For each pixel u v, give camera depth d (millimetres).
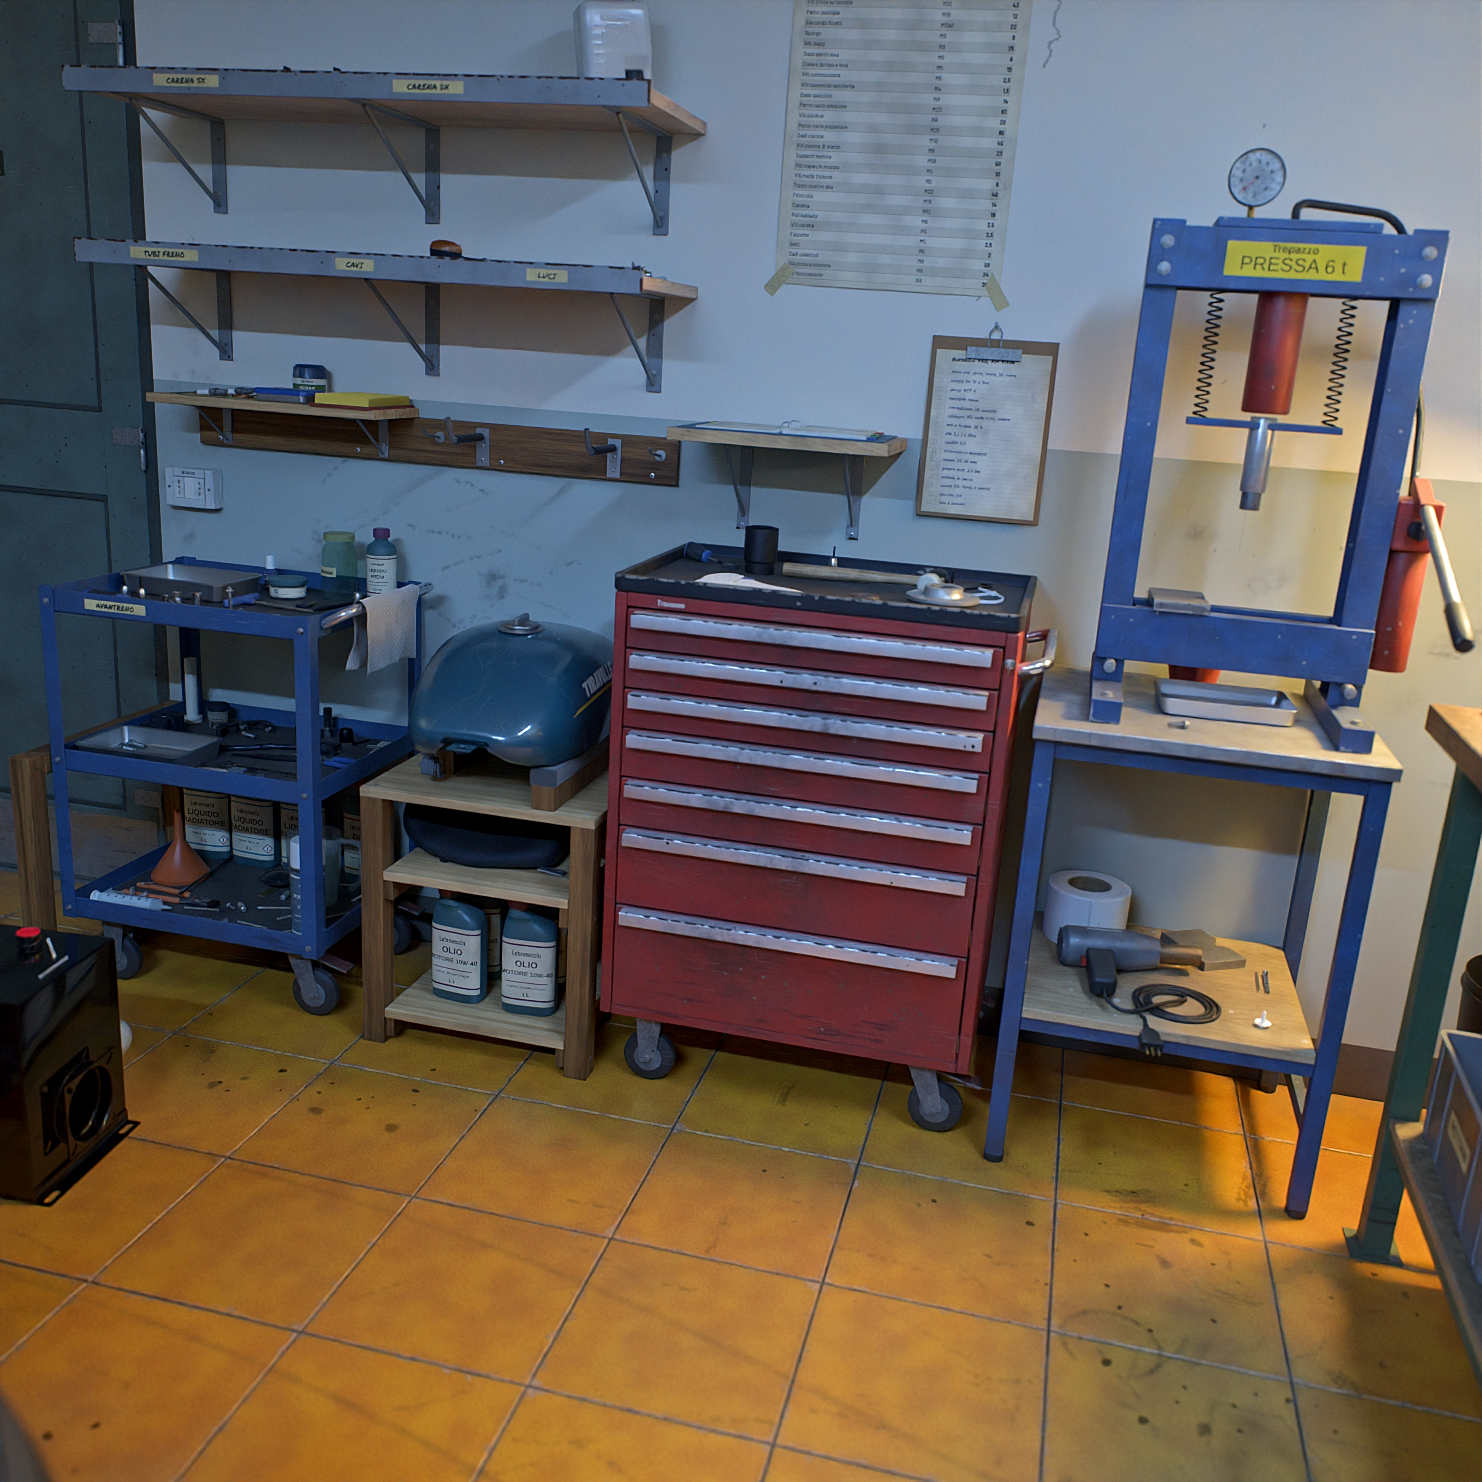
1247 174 2139
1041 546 2624
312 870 2640
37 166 2932
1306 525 2504
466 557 2909
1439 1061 2089
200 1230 2121
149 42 2791
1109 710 2232
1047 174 2460
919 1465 1762
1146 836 2716
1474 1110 1878
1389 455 2179
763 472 2715
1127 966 2503
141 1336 1895
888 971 2408
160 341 2951
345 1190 2242
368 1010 2695
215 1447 1718
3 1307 1932
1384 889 2634
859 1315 2029
